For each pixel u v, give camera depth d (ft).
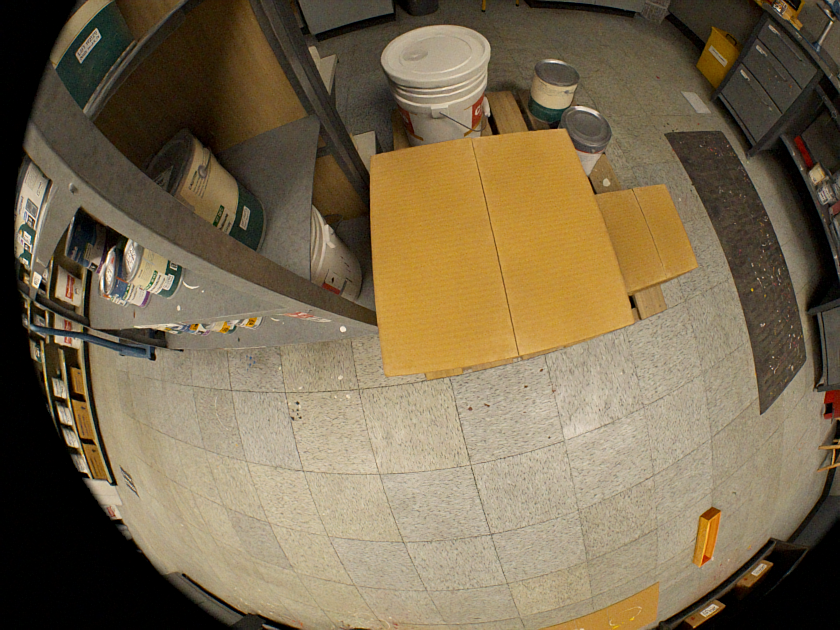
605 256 1.304
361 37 5.075
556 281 1.262
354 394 2.590
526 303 1.226
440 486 2.216
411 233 1.346
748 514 1.358
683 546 1.465
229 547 1.176
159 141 1.186
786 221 3.425
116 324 0.961
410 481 2.227
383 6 4.698
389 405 2.564
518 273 1.276
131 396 1.919
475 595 1.476
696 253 3.196
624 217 1.940
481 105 2.747
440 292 1.244
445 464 2.325
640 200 1.994
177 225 0.452
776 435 1.935
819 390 1.866
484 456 2.365
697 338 2.761
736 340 2.695
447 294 1.241
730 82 3.729
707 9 4.528
